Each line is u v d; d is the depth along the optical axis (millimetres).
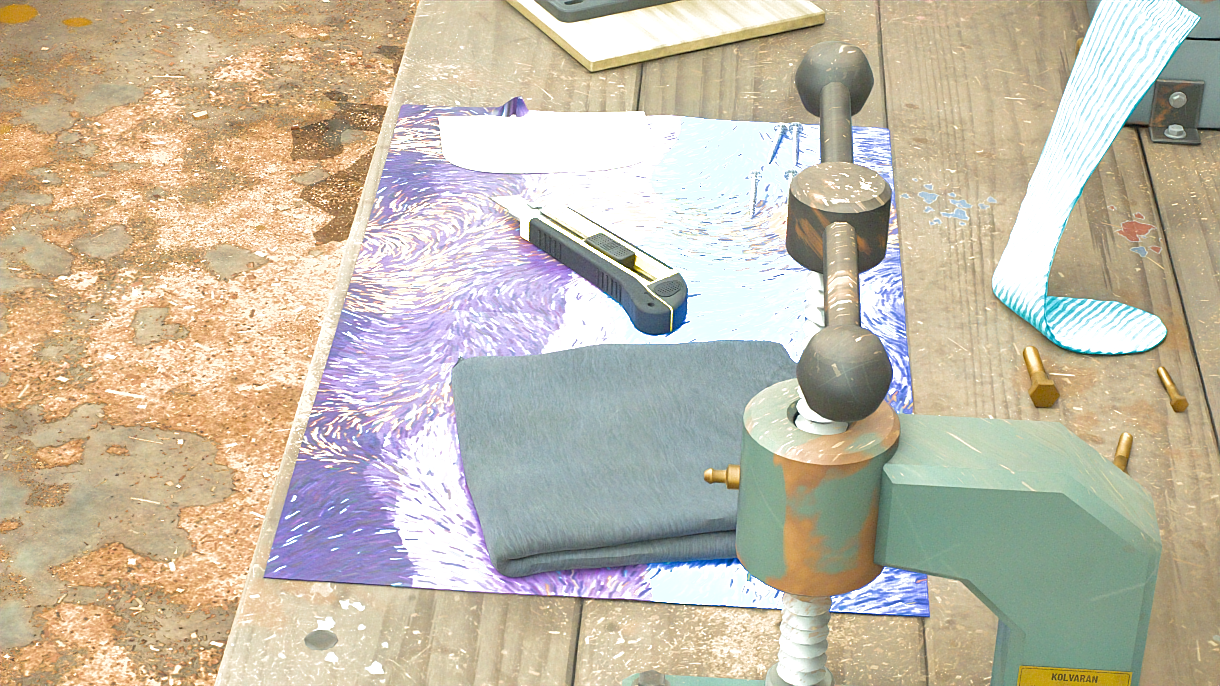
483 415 1490
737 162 1818
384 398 1546
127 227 3474
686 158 1821
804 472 1089
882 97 1918
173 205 3529
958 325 1638
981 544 1112
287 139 3705
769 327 1627
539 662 1337
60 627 2732
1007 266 1649
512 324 1621
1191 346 1628
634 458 1462
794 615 1164
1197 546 1440
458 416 1501
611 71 1941
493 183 1782
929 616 1376
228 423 3073
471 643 1349
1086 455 1126
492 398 1502
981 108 1905
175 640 2718
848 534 1107
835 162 1068
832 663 1343
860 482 1095
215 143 3689
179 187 3574
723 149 1834
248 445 3034
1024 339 1626
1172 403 1553
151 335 3239
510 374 1524
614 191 1775
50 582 2798
